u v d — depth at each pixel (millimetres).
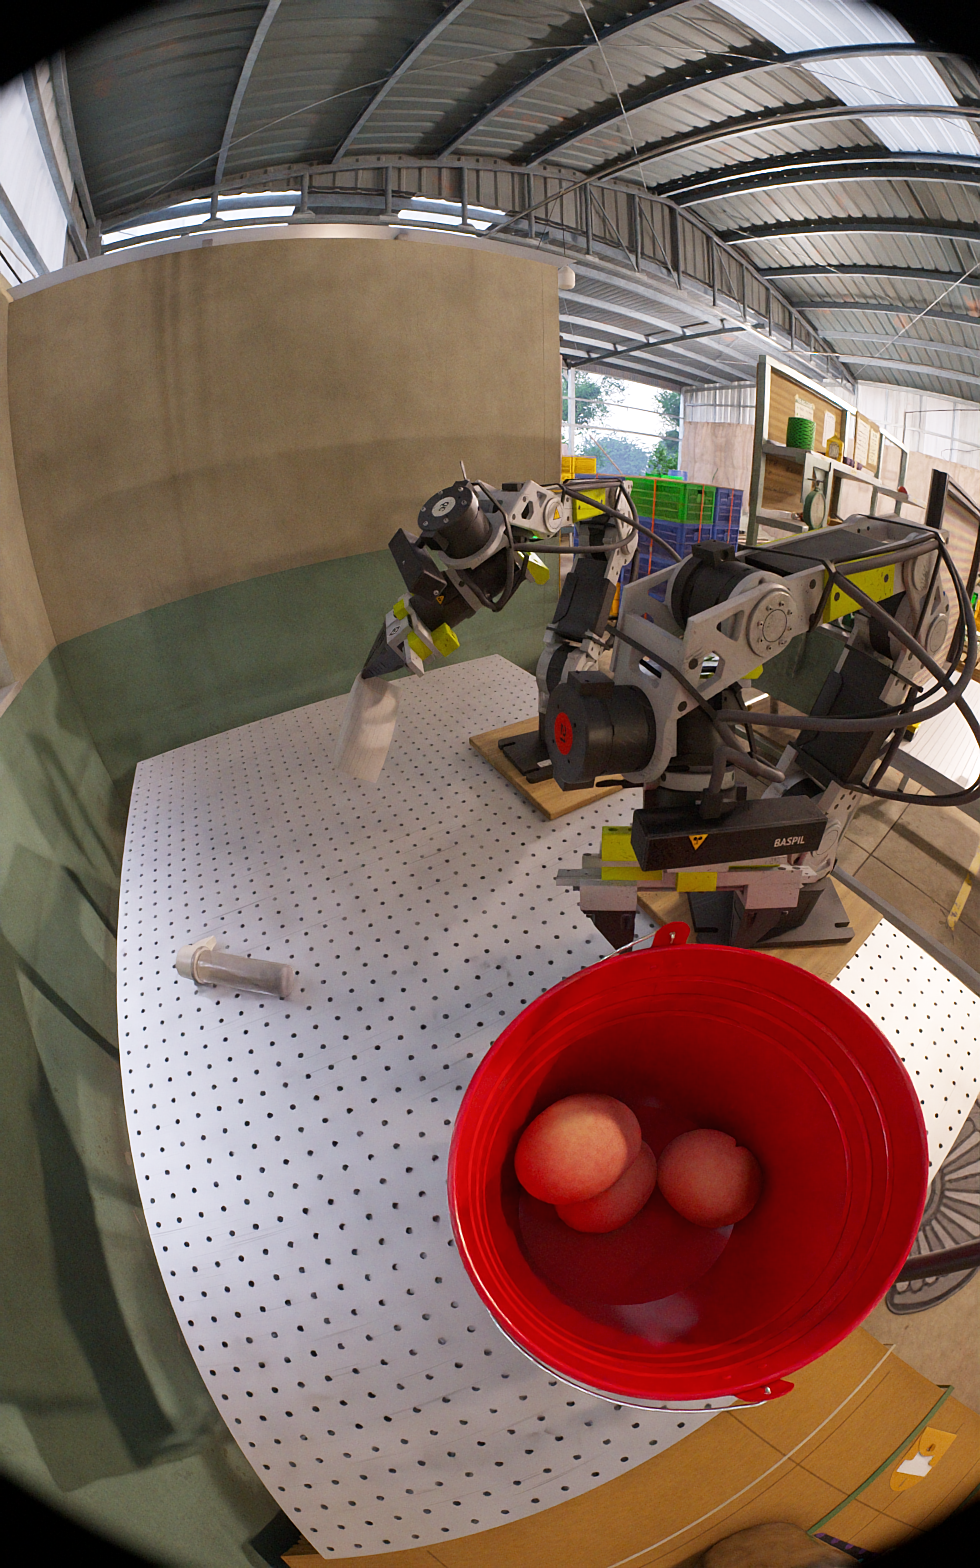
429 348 1538
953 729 1267
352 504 1776
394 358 1500
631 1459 104
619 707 285
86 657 1445
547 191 2529
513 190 2432
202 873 625
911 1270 122
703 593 270
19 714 972
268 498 1579
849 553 267
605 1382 91
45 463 986
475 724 945
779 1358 89
